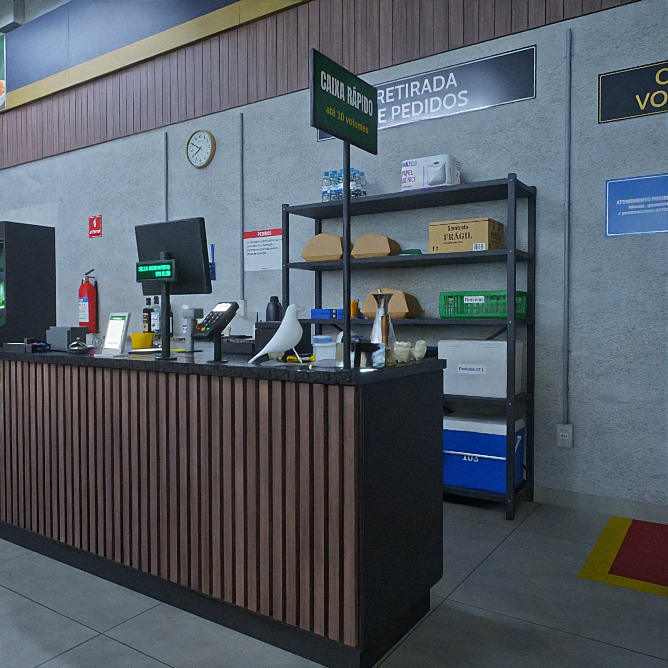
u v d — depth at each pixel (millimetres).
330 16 4047
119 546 2253
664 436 3009
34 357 2502
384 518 1792
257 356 1974
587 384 3206
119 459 2242
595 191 3163
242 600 1909
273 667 1785
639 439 3072
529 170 3351
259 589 1888
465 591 2275
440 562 2151
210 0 4618
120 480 2245
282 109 4314
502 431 3114
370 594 1727
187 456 2041
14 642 1924
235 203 4588
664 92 2969
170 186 4989
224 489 1942
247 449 1882
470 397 3174
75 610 2133
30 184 6161
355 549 1673
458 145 3580
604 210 3140
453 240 3260
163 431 2100
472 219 3198
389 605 1826
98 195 5534
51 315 5906
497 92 3434
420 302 3741
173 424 2071
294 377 1741
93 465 2332
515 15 3358
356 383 1628
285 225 3815
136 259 5253
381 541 1779
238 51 4514
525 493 3397
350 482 1671
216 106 4652
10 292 5566
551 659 1824
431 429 2070
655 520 3035
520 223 3385
